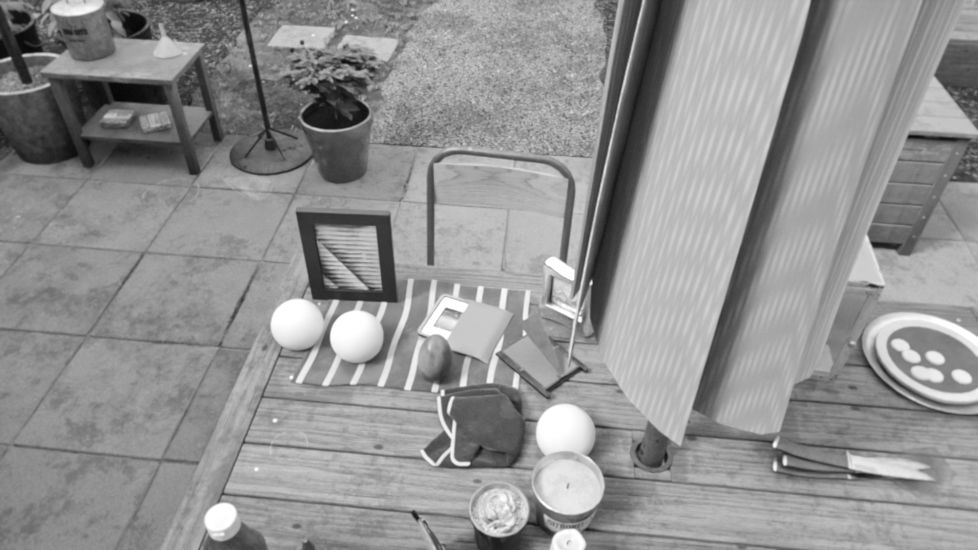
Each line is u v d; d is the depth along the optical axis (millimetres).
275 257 2762
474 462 1218
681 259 776
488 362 1399
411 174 3198
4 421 2179
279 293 1537
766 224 738
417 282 1565
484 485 1104
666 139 750
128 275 2669
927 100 2623
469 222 2944
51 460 2080
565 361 1392
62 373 2327
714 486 1212
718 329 831
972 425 1308
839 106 651
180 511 1157
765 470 1231
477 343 1420
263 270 2705
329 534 1131
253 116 3554
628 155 850
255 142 3221
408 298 1529
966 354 1416
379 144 3379
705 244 743
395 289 1492
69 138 3192
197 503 1168
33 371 2325
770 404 871
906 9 596
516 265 2751
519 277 1588
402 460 1234
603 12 4592
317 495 1182
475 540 1128
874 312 1523
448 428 1270
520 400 1304
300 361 1396
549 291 1448
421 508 1167
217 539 928
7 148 3304
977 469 1239
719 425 1299
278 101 3669
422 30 4340
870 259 1222
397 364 1392
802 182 701
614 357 937
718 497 1191
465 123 3534
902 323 1475
